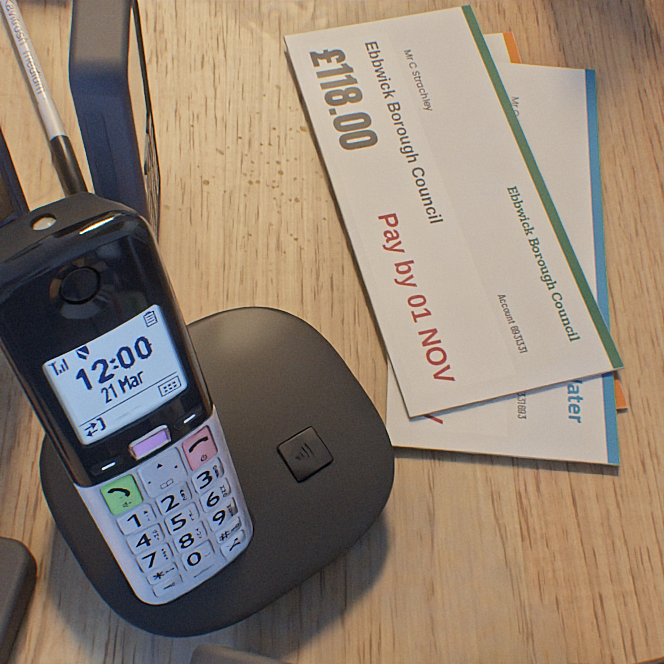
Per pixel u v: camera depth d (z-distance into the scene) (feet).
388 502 1.401
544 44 1.773
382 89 1.677
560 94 1.711
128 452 1.055
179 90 1.669
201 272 1.529
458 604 1.350
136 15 1.263
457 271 1.542
